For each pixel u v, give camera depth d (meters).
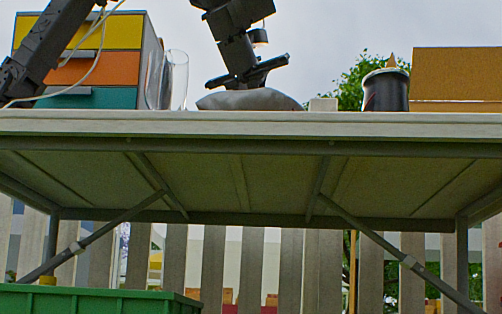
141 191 1.096
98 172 0.973
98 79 1.050
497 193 0.881
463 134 0.659
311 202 1.024
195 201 1.156
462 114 0.661
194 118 0.701
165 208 1.217
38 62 0.854
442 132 0.662
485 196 0.925
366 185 0.955
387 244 0.936
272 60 0.785
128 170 0.927
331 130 0.679
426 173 0.865
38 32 0.843
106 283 1.386
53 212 1.221
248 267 1.350
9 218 1.450
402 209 1.120
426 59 0.911
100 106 1.041
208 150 0.727
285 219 1.230
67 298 0.724
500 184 0.869
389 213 1.163
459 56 0.904
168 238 1.385
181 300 0.757
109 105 1.039
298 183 0.968
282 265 1.341
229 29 0.751
